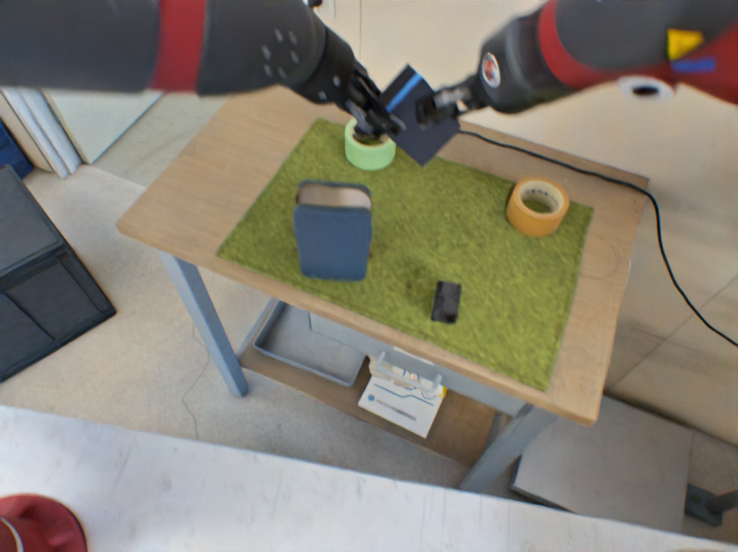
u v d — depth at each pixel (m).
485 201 1.019
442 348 0.855
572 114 1.035
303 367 1.564
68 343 1.816
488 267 0.936
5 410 0.787
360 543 0.706
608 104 0.989
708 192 1.046
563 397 0.817
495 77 0.451
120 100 2.268
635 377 1.634
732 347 1.357
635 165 1.065
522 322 0.880
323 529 0.714
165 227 0.967
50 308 1.670
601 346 0.866
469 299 0.900
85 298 1.740
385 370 0.967
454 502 0.737
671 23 0.336
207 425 1.681
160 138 2.350
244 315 1.894
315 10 1.083
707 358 1.429
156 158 2.285
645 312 1.388
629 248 0.974
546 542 0.714
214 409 1.709
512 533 0.719
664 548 0.715
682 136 0.980
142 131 2.369
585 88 0.439
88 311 1.789
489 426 1.520
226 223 0.976
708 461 1.671
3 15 0.254
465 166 1.065
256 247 0.944
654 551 0.713
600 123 1.025
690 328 1.366
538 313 0.890
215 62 0.333
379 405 1.519
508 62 0.428
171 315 1.885
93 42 0.283
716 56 0.360
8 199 1.601
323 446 1.657
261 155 1.071
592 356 0.856
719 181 1.019
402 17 1.024
